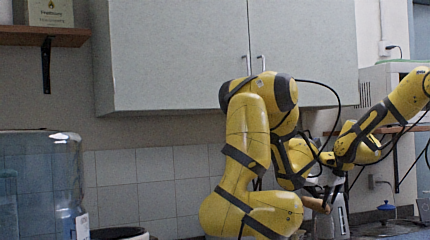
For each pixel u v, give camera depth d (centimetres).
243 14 195.2
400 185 274.0
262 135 129.9
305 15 208.8
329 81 213.8
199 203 218.4
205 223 126.6
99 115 192.1
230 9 192.7
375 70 225.8
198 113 214.0
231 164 128.7
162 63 179.6
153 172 209.2
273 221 125.1
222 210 125.8
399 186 273.7
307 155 172.0
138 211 205.9
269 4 200.8
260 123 130.1
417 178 280.0
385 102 172.3
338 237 207.0
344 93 217.4
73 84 195.7
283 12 203.8
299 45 207.1
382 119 172.2
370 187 262.5
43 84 190.1
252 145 128.1
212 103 188.4
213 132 223.0
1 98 183.9
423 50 299.5
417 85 166.4
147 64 177.1
